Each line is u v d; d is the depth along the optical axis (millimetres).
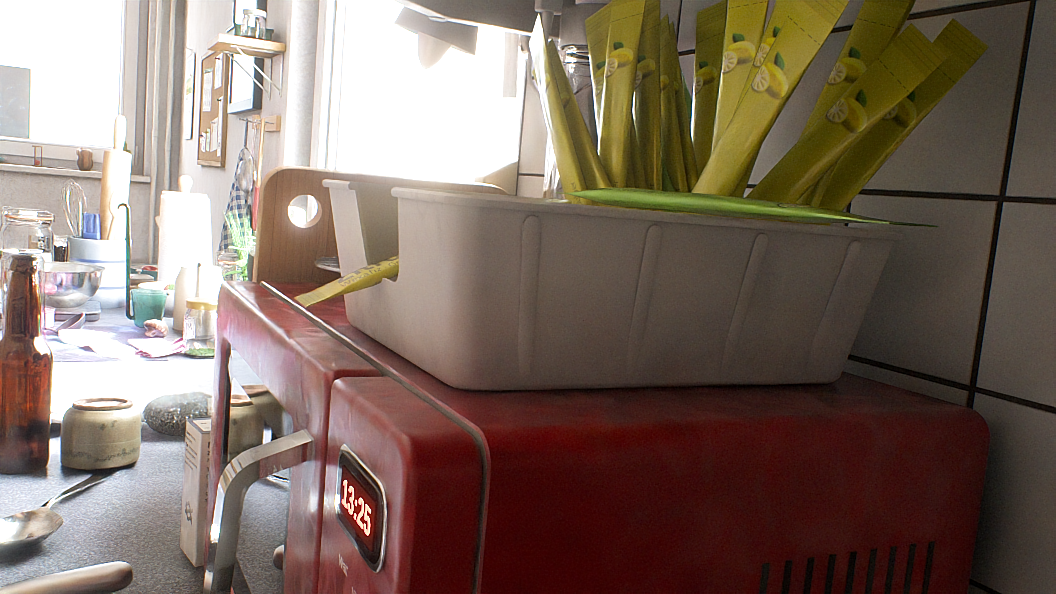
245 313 595
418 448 316
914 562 436
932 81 437
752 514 384
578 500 343
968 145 492
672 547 367
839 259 458
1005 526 468
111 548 812
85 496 929
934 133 511
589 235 390
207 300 1637
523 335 390
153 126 4001
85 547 809
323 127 2016
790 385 473
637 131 544
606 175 508
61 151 3972
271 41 2158
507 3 814
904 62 419
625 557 357
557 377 405
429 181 765
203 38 3431
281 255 727
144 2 4050
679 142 547
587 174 515
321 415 413
